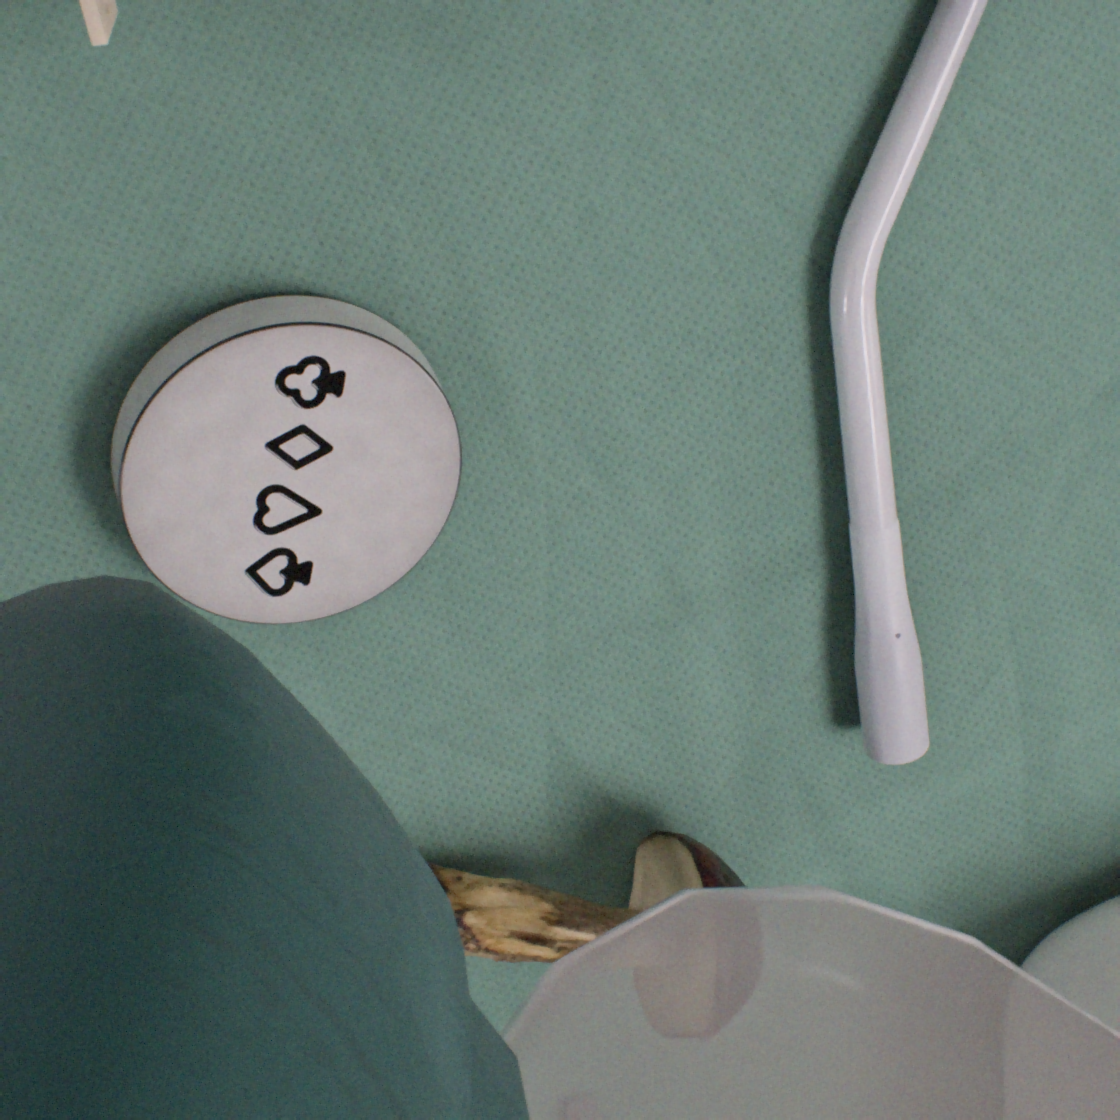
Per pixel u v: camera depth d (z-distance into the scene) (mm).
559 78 392
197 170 385
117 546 412
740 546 442
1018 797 486
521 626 439
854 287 414
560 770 456
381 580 415
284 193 390
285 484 402
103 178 382
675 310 416
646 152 401
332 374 395
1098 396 445
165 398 390
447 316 407
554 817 461
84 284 389
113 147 380
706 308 418
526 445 422
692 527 438
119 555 413
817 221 415
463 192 397
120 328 394
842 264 413
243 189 388
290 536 407
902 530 449
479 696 444
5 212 381
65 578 412
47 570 411
